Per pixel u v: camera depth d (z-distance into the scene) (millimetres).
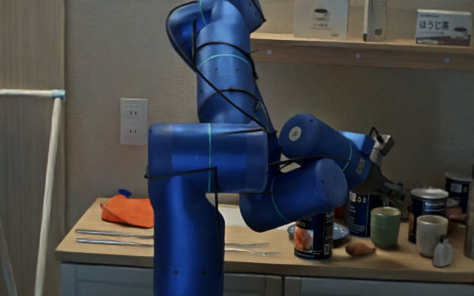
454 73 2489
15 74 2526
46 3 2481
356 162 2037
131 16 2520
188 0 2501
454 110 2510
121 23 2526
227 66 1807
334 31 2412
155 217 1723
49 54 2508
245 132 1692
